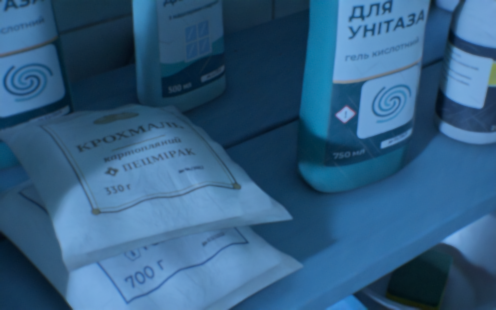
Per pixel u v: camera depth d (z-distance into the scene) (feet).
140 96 2.040
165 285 1.338
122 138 1.406
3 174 1.788
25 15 1.633
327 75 1.568
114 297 1.303
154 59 1.920
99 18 2.186
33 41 1.673
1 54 1.644
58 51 1.739
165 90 1.962
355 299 2.642
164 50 1.897
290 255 1.567
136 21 1.912
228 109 2.047
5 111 1.717
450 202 1.721
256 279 1.431
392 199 1.728
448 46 1.849
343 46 1.520
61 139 1.425
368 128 1.658
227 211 1.317
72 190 1.285
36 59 1.698
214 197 1.307
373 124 1.659
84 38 2.187
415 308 2.942
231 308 1.442
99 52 2.243
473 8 1.750
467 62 1.799
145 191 1.286
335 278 1.513
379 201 1.721
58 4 2.083
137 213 1.252
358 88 1.584
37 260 1.456
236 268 1.411
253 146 1.900
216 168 1.372
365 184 1.759
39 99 1.749
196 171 1.344
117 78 2.182
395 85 1.632
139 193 1.280
